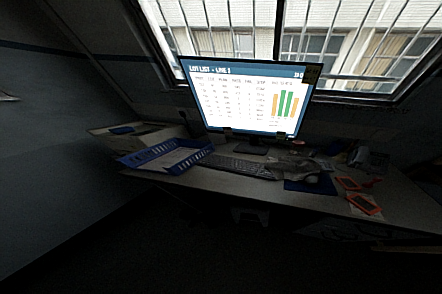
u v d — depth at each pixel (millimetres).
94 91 668
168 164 513
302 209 371
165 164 512
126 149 688
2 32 439
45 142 579
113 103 749
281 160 510
